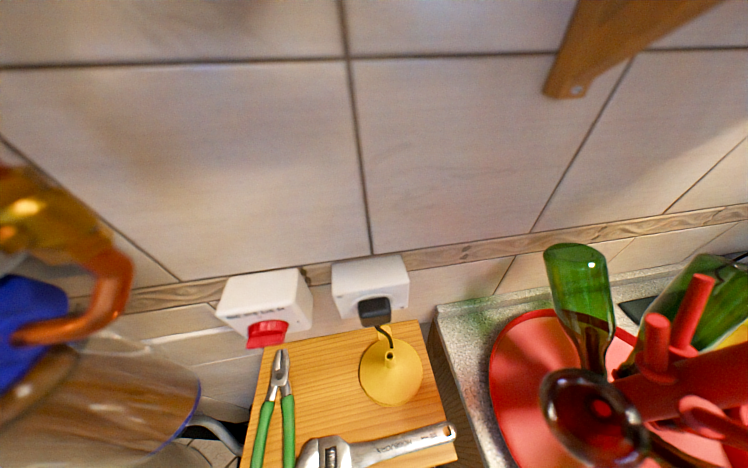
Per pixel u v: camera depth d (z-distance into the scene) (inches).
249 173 7.89
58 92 5.61
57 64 5.34
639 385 10.72
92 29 5.01
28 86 5.44
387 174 8.93
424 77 6.82
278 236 10.13
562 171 10.49
